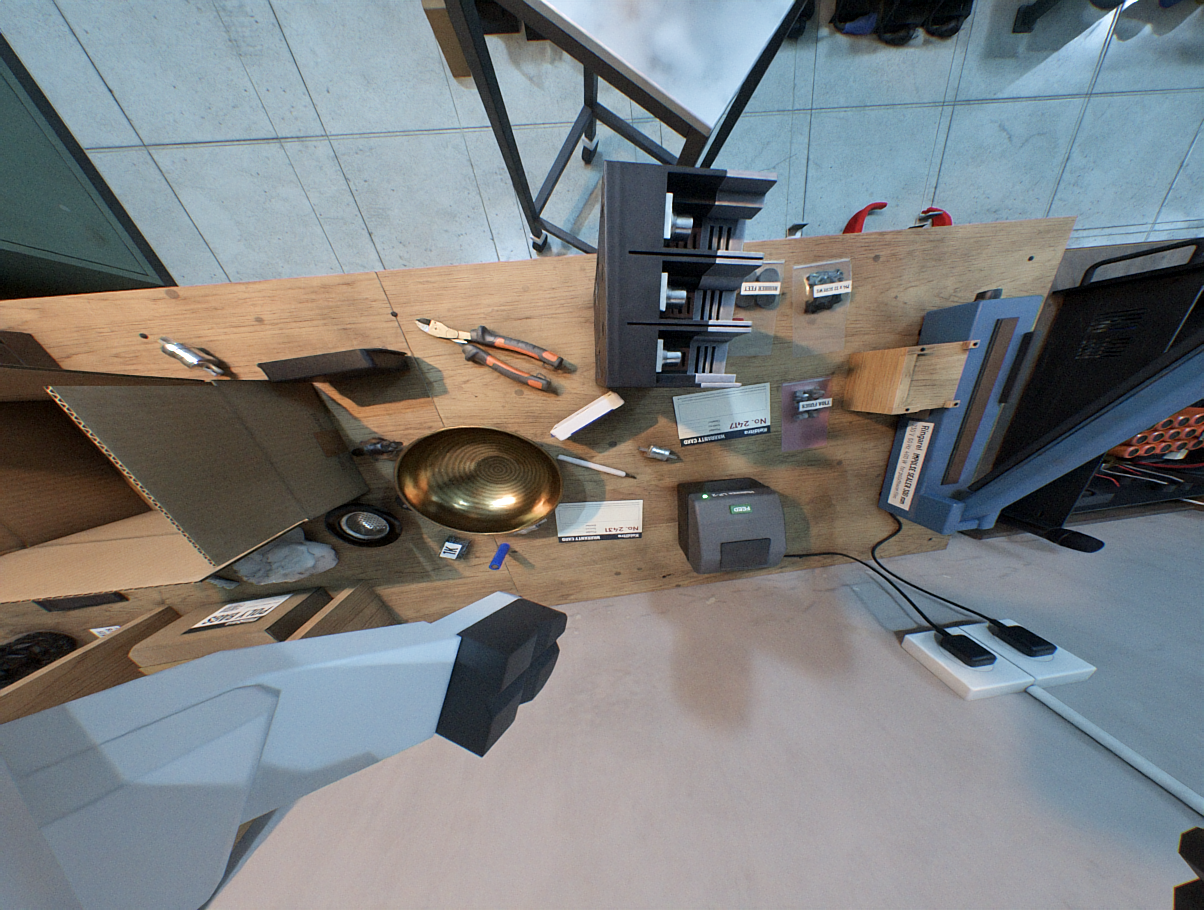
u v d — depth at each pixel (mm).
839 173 1042
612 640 539
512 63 858
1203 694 374
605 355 200
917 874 267
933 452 470
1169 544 632
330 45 812
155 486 239
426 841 318
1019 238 418
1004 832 285
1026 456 390
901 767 337
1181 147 1112
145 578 275
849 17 877
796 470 544
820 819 305
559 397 446
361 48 819
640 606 611
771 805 318
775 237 1102
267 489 327
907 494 524
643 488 527
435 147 914
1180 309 428
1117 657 426
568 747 387
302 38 802
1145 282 450
